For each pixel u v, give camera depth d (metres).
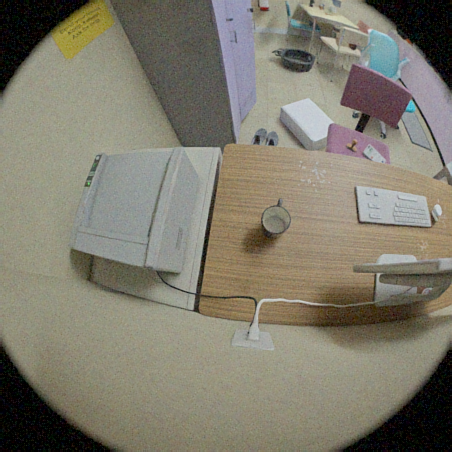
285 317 0.541
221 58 0.772
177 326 0.403
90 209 0.586
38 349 0.108
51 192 0.494
